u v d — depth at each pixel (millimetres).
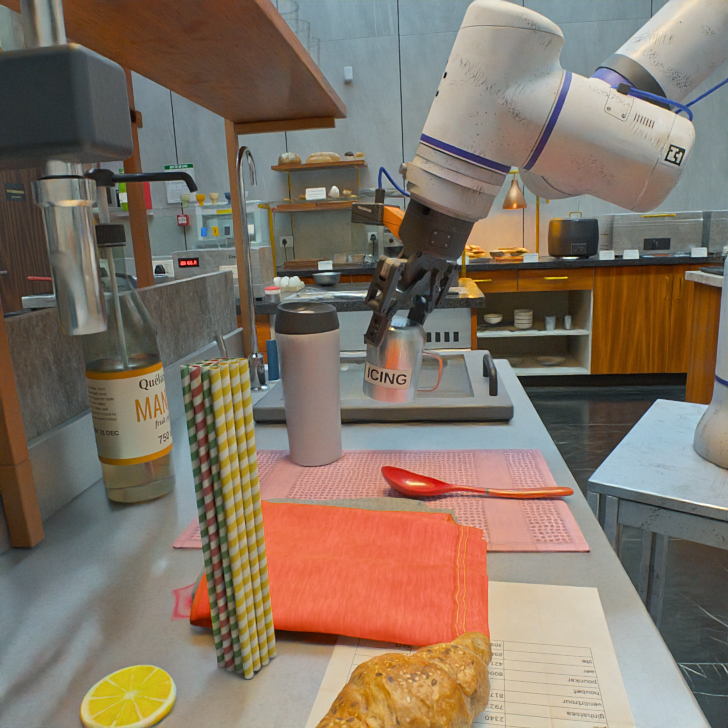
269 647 370
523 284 3991
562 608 407
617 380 4141
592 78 686
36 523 527
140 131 4752
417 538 476
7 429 495
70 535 543
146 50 637
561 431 3294
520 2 4232
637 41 663
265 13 555
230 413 324
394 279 606
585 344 4154
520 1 4230
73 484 620
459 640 339
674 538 2131
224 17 553
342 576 420
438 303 716
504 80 534
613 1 4159
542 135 548
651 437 904
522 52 524
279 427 824
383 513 500
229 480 327
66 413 640
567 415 3558
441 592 404
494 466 650
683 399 3747
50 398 613
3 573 482
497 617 402
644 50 653
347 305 2248
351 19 4387
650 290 3904
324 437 668
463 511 552
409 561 443
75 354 659
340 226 4746
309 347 637
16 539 520
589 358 4069
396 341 658
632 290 3918
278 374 1148
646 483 748
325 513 501
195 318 1001
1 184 3817
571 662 355
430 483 599
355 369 1160
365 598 400
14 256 3938
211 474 336
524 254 3985
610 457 836
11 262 3908
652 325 3954
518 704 326
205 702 338
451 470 646
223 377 319
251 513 344
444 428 788
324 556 449
